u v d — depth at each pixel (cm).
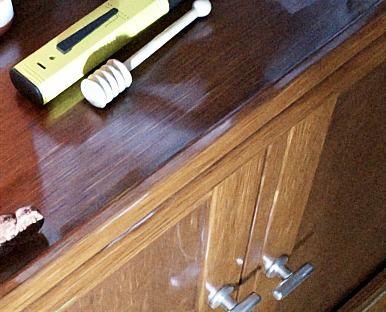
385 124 73.1
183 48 53.3
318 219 78.6
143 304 62.2
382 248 107.3
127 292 58.5
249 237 67.0
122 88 50.6
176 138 49.2
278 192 64.1
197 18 54.7
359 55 51.6
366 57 52.0
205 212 58.4
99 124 50.4
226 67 52.0
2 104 52.1
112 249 45.7
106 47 51.9
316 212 76.7
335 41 49.7
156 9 53.3
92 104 51.0
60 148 49.7
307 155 62.9
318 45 52.3
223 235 62.1
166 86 51.6
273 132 49.8
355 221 88.6
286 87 48.1
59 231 46.4
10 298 42.2
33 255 45.6
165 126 49.8
